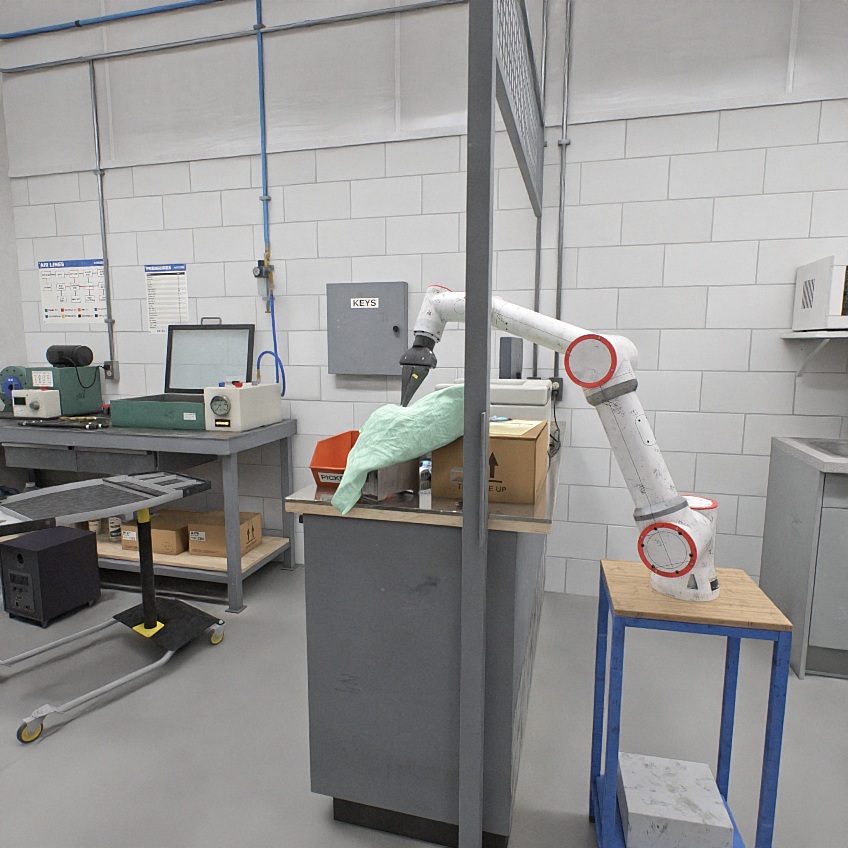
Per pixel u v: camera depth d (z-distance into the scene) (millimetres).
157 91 3364
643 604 1271
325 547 1502
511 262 2962
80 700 2065
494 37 1169
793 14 2509
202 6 3222
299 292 3295
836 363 2640
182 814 1651
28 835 1580
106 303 3627
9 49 3595
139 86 3391
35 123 3617
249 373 3347
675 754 1896
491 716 1441
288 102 3164
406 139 3009
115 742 1949
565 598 3058
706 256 2722
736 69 2591
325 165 3155
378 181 3089
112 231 3572
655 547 1194
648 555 1204
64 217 3653
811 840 1568
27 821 1626
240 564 2903
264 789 1744
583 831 1596
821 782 1776
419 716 1494
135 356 3650
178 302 3514
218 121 3288
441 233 3037
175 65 3313
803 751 1911
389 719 1519
